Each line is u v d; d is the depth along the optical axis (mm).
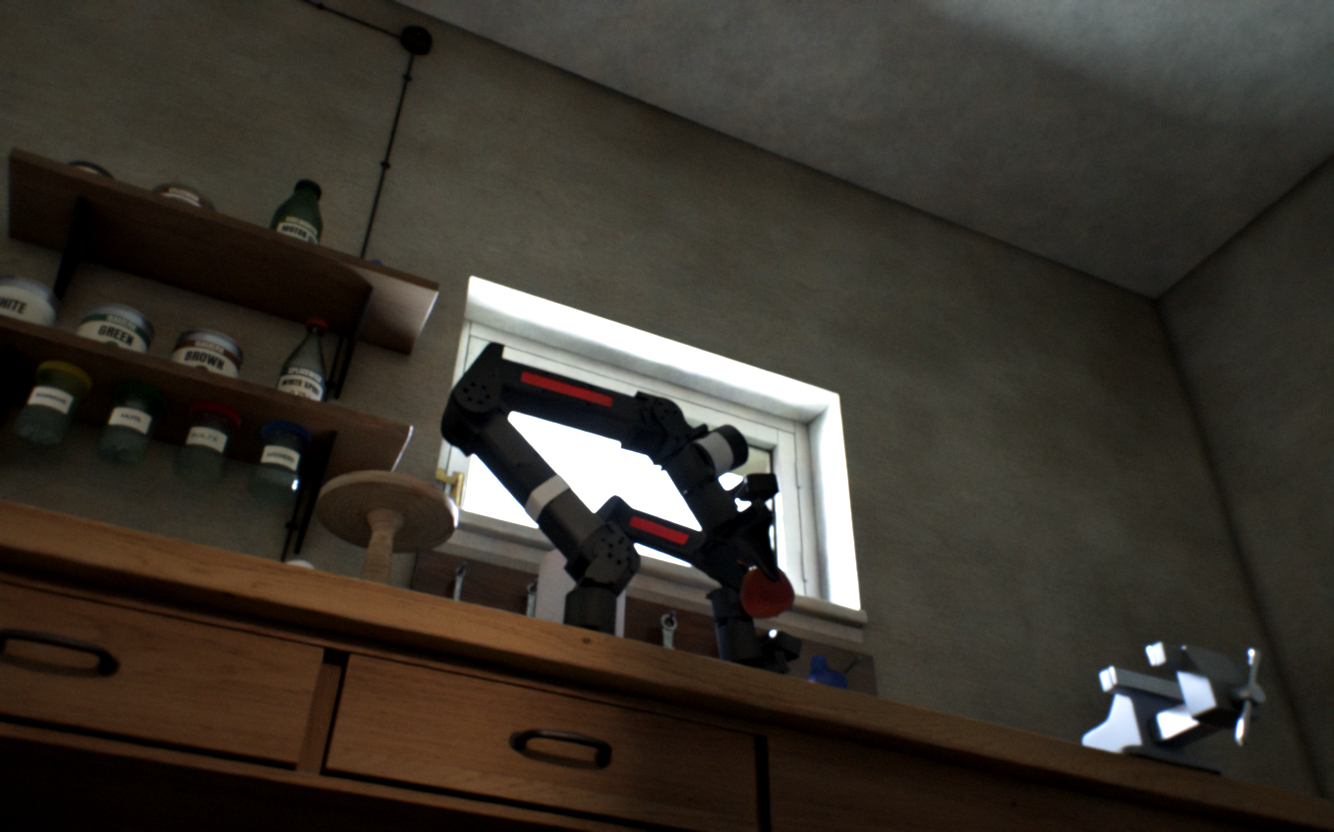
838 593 2368
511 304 2397
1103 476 2865
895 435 2619
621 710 1235
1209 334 3230
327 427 1796
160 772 1049
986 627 2399
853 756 1334
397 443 1826
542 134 2681
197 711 1051
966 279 3102
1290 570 2777
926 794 1348
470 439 1362
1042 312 3168
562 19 2746
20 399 1760
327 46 2531
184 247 1935
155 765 1035
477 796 1128
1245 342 3103
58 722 998
